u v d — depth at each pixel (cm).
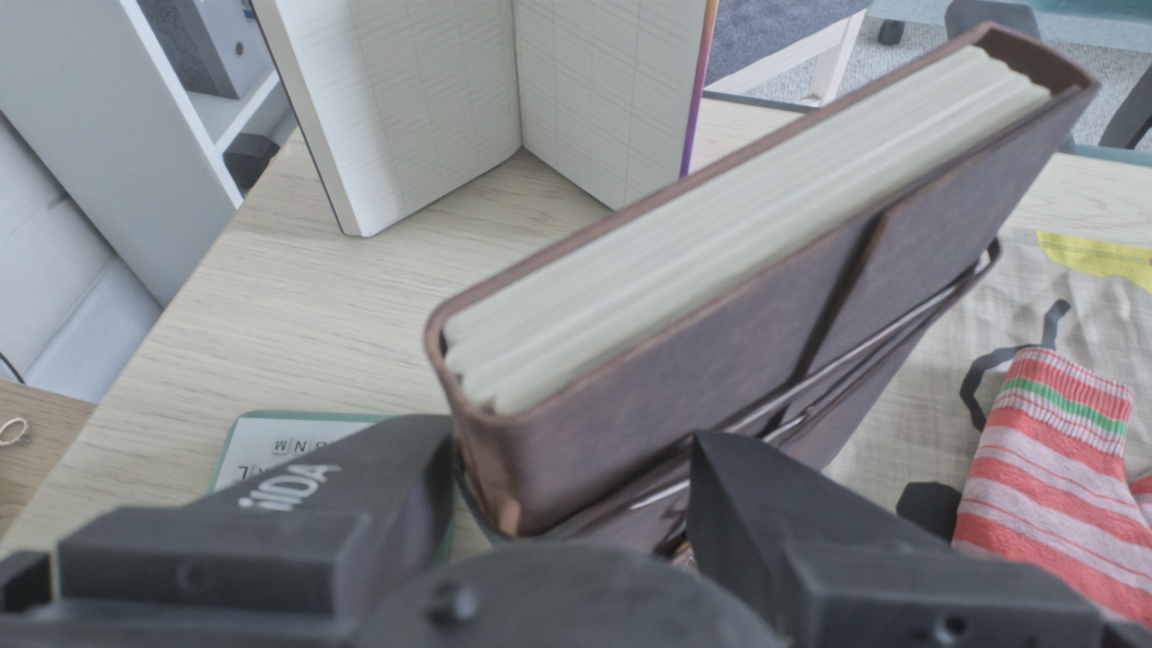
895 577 8.8
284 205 41.6
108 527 9.0
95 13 73.4
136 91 81.5
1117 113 88.9
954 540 28.6
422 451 14.2
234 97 95.3
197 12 85.1
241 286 38.3
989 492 28.7
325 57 31.0
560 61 35.9
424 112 36.6
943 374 34.4
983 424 32.8
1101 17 71.8
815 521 12.0
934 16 158.8
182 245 107.1
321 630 8.3
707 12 27.7
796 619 8.8
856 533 11.6
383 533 10.6
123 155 92.3
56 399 50.4
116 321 117.8
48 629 7.8
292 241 40.0
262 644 7.8
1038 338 35.4
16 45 80.6
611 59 33.0
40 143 95.1
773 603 9.8
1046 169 42.3
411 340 36.1
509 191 42.0
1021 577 9.0
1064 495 28.7
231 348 36.0
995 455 29.8
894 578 8.8
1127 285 37.2
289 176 43.0
